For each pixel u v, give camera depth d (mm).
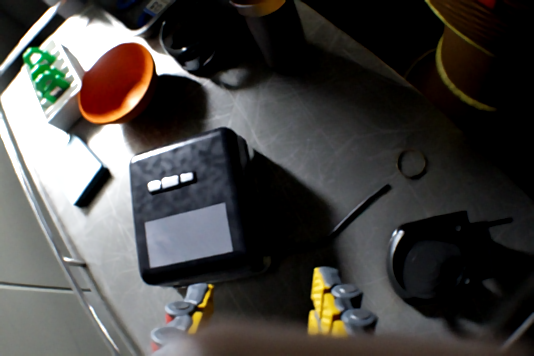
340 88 467
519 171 979
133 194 419
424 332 375
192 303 196
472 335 359
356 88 462
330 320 167
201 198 395
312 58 487
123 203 508
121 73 545
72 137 543
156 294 465
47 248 595
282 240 441
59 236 655
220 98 508
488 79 674
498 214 383
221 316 437
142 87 538
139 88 539
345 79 468
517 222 374
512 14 393
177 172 410
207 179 398
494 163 397
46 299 497
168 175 412
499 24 427
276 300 426
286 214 447
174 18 510
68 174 528
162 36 508
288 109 478
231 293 441
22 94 630
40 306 475
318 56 486
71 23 640
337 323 157
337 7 1477
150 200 410
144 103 487
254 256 374
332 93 468
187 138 419
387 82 453
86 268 501
